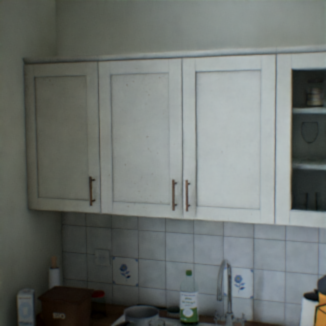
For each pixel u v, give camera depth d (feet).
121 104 8.335
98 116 8.455
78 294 8.433
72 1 9.597
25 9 8.875
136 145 8.312
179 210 8.143
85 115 8.557
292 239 8.648
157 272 9.481
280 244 8.720
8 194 8.563
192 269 9.260
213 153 7.918
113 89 8.358
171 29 9.037
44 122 8.815
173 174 8.125
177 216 8.162
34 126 8.854
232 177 7.855
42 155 8.882
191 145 7.991
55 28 9.733
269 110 7.568
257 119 7.661
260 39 8.565
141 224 9.503
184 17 8.945
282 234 8.696
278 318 8.837
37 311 9.397
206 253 9.151
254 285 8.921
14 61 8.632
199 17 8.861
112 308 9.620
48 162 8.856
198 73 7.888
